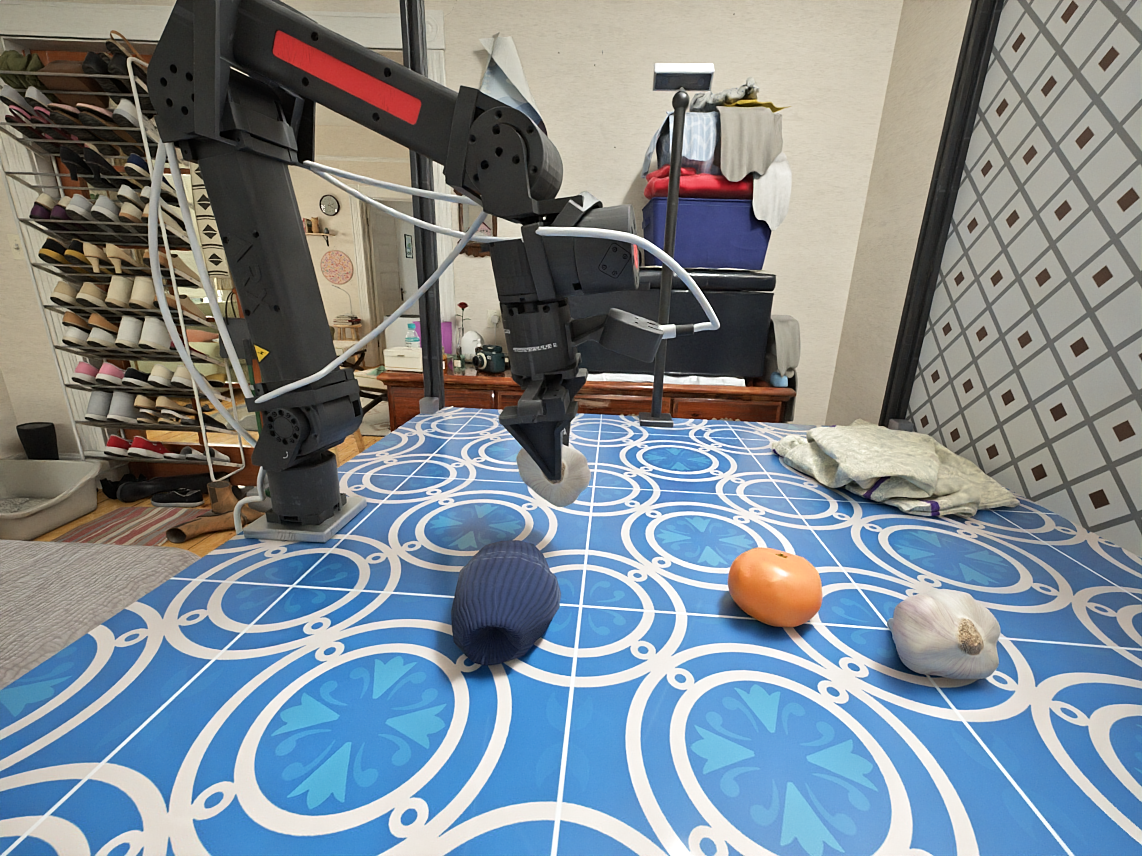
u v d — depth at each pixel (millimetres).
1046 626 388
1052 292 608
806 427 915
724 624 376
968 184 763
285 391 431
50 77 2028
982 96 745
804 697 312
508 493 592
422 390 1896
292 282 429
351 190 461
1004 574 457
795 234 2190
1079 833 241
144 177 2081
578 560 455
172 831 228
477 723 286
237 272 421
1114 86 549
